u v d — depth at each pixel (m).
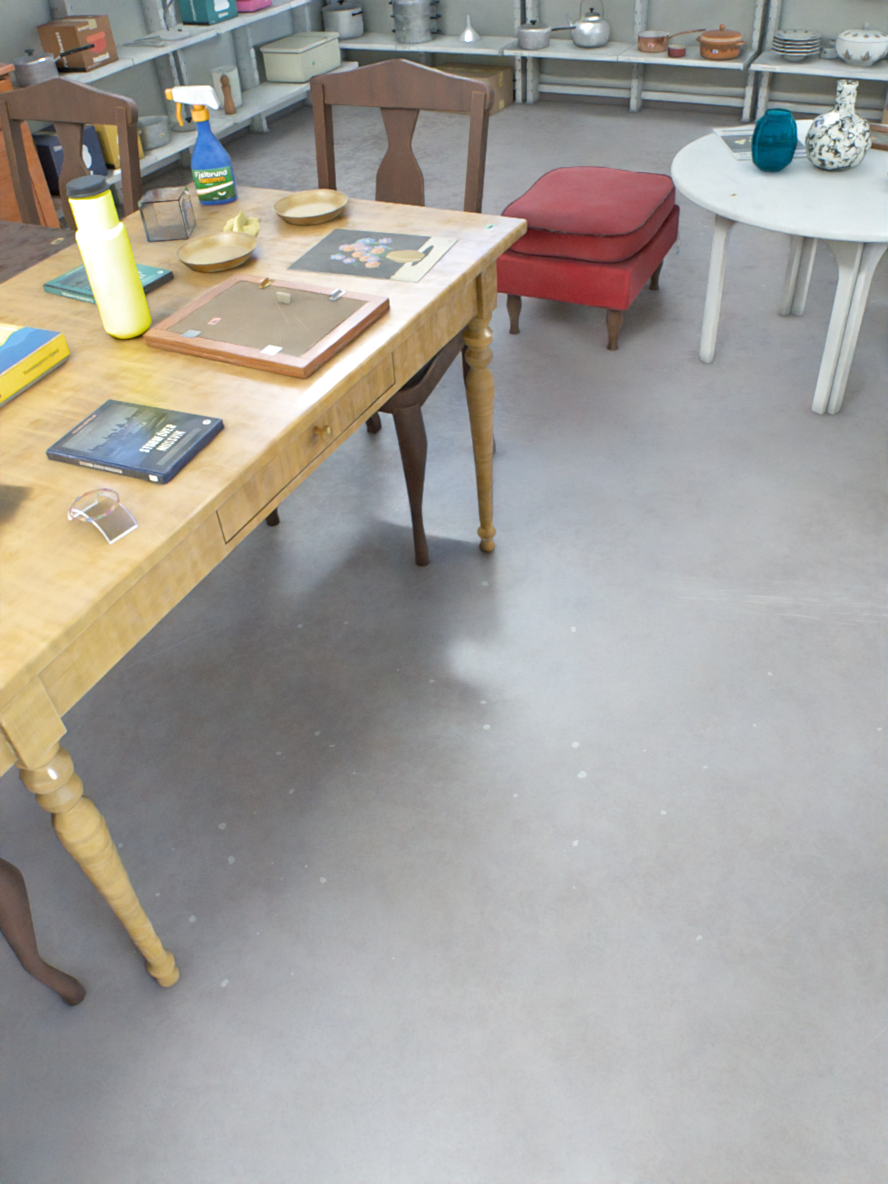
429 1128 1.266
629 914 1.485
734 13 4.346
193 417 1.223
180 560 1.181
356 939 1.485
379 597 2.091
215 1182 1.229
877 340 2.814
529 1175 1.213
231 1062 1.350
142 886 1.581
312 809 1.678
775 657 1.875
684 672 1.862
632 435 2.507
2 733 0.990
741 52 4.295
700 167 2.441
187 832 1.658
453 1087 1.305
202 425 1.206
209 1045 1.371
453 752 1.753
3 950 1.505
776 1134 1.227
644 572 2.093
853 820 1.582
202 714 1.865
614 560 2.130
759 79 4.478
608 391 2.685
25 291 1.621
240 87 4.794
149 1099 1.316
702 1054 1.314
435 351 1.647
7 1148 1.274
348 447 2.555
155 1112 1.302
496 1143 1.246
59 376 1.369
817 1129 1.227
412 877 1.562
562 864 1.561
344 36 5.025
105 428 1.218
